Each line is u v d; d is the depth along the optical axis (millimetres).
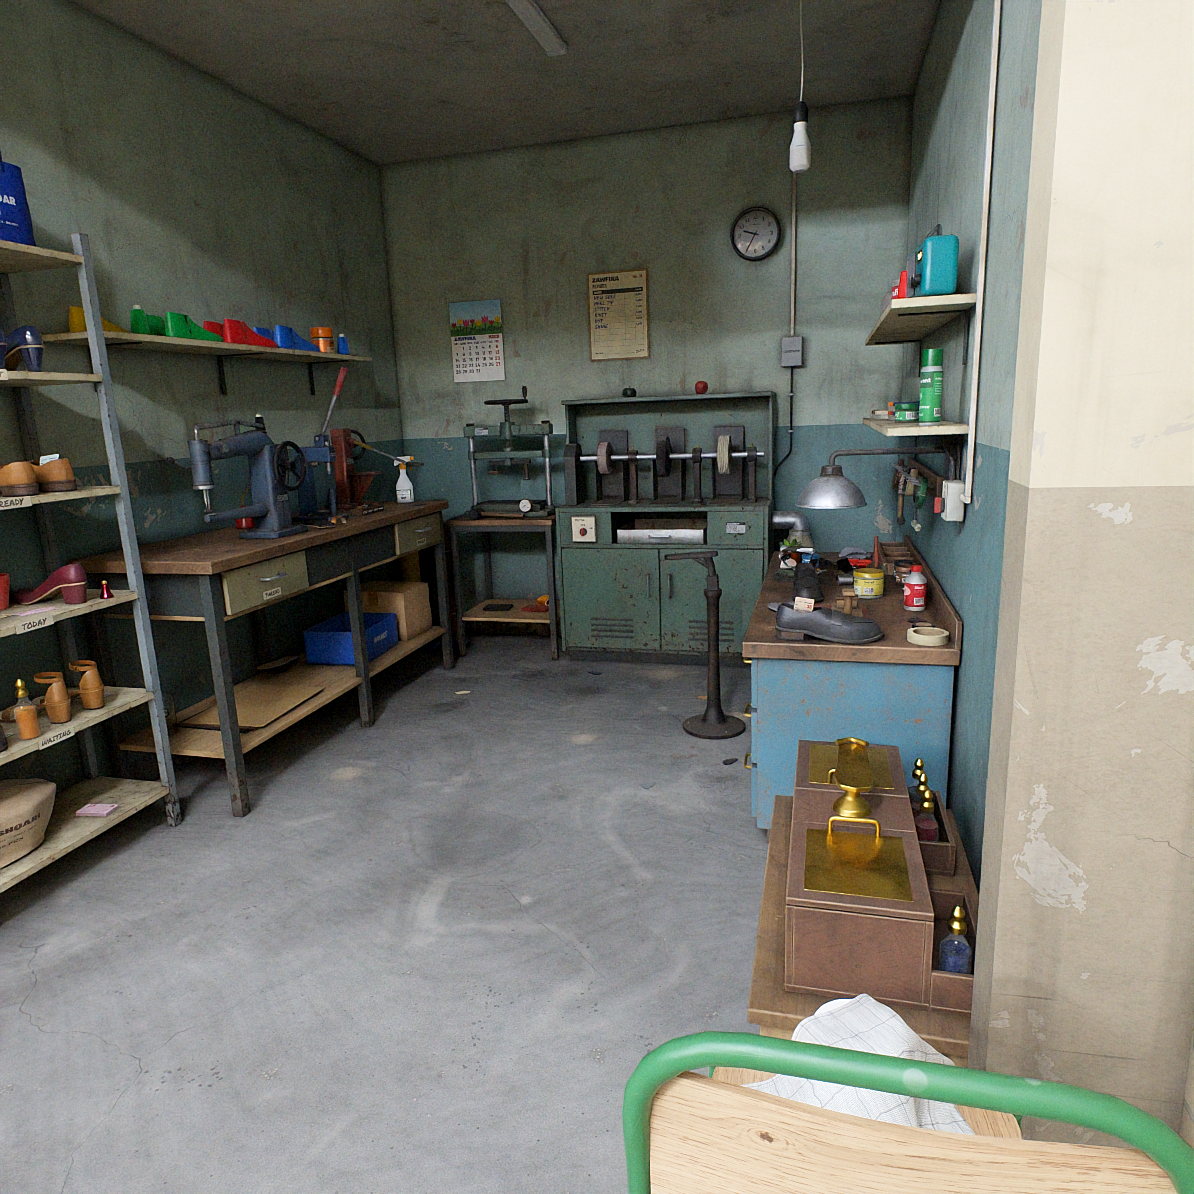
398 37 2984
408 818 2684
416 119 3808
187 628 3191
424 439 4759
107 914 2219
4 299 2416
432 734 3390
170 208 3065
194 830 2663
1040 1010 1123
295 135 3771
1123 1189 524
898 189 3851
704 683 3880
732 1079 1015
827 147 3890
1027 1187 533
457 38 3011
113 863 2479
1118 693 1010
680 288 4204
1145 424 940
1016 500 1050
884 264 3935
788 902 1437
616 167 4158
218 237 3309
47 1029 1799
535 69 3310
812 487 2403
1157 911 1054
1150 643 988
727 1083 589
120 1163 1462
